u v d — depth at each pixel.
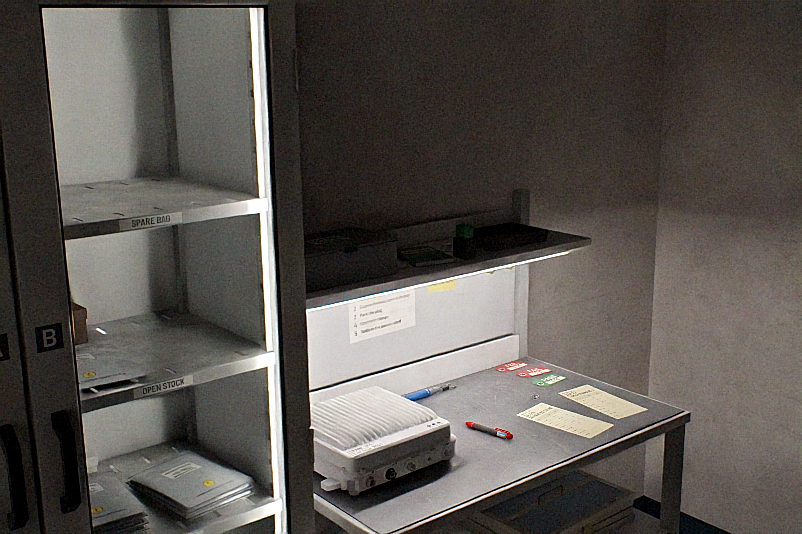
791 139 2.846
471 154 2.683
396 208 2.551
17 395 1.447
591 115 2.965
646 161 3.174
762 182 2.940
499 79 2.699
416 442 2.066
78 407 1.512
